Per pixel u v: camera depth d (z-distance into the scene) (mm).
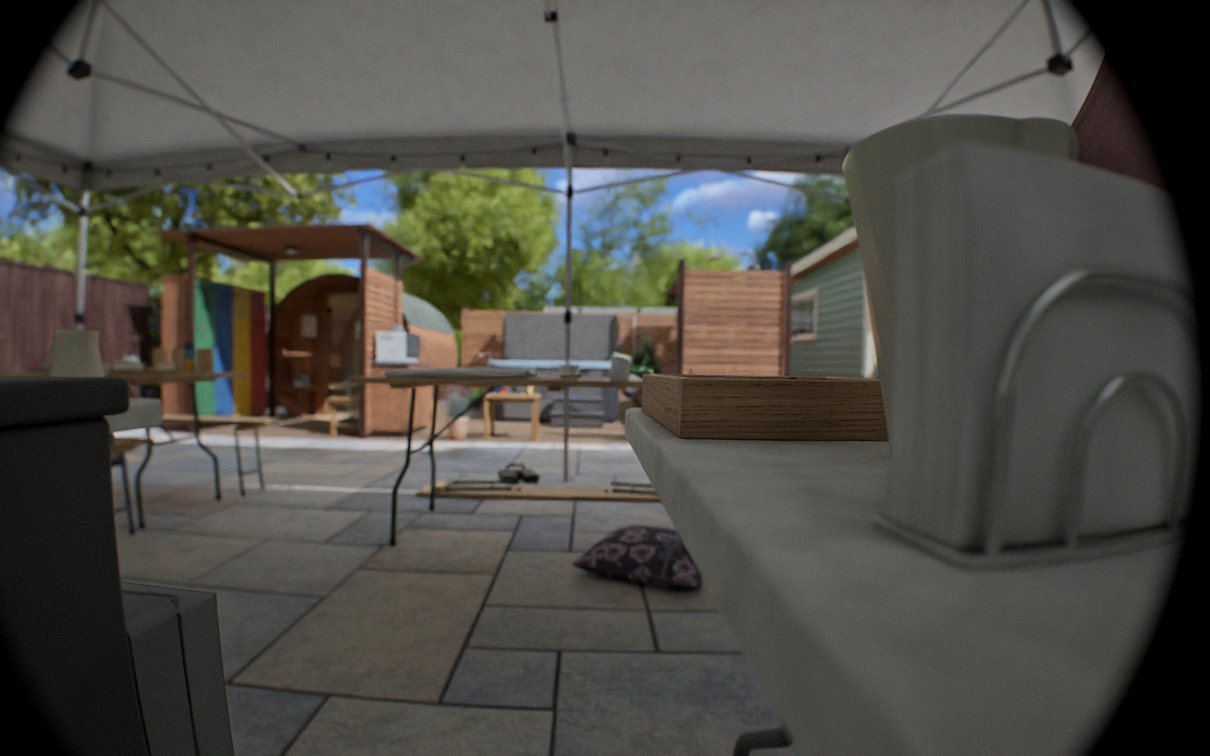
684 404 444
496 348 10398
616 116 3596
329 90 3345
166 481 3494
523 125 3712
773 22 2823
